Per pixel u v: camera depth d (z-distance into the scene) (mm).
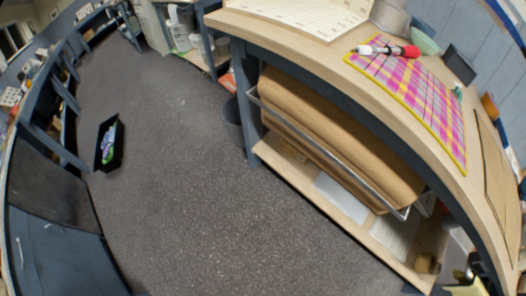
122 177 1033
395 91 199
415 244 602
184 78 1484
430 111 188
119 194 973
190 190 1019
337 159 350
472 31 199
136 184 1017
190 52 1483
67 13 1188
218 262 837
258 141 859
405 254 581
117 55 1909
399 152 257
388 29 321
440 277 653
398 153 261
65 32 1465
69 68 1367
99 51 2186
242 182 1051
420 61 274
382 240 629
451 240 777
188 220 936
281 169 794
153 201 973
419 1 330
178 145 1159
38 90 464
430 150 164
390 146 267
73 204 649
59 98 1041
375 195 323
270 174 1077
